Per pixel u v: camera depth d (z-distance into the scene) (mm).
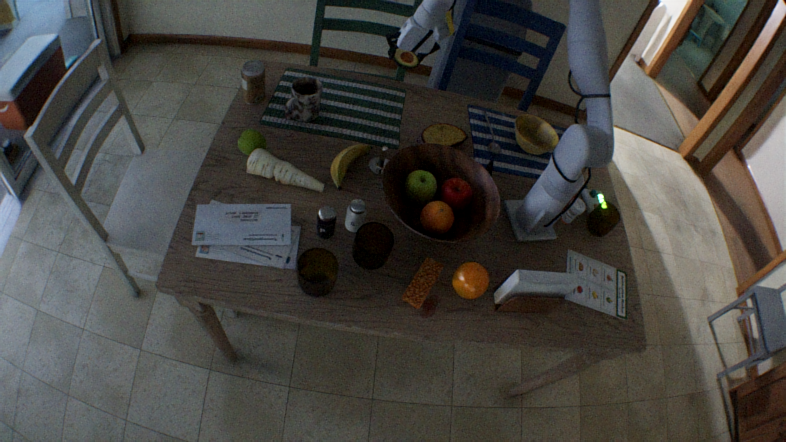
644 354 1728
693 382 1672
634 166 2527
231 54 2350
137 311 1413
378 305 846
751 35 2819
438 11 958
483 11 1411
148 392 1254
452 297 887
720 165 2985
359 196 986
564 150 814
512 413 1485
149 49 2283
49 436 997
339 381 1451
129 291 1403
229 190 927
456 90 2052
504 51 1797
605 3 1890
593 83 748
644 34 3359
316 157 1027
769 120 2730
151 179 1235
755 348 1787
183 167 1286
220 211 880
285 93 1135
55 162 784
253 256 843
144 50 2272
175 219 1177
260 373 1406
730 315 1988
